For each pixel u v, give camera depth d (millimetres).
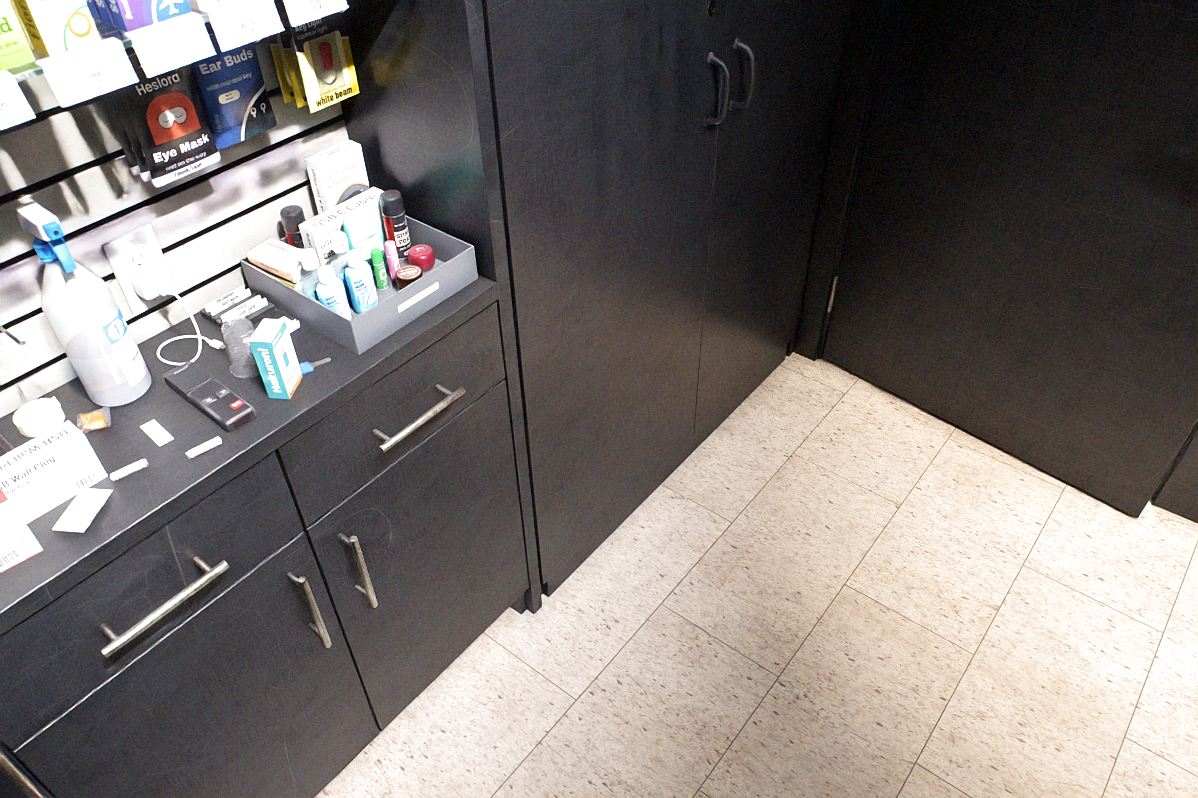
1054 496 2235
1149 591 2017
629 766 1735
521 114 1281
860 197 2275
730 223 1972
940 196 2114
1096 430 2125
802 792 1691
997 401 2284
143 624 1064
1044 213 1956
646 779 1715
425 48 1205
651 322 1868
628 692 1853
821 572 2074
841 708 1818
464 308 1354
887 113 2106
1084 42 1733
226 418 1143
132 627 1060
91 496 1058
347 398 1233
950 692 1840
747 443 2397
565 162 1409
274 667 1357
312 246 1352
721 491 2269
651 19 1433
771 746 1760
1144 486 2108
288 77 1290
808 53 1931
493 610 1843
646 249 1725
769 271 2266
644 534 2168
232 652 1269
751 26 1692
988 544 2126
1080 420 2142
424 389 1367
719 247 1978
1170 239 1798
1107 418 2090
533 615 2000
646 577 2072
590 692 1855
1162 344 1913
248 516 1184
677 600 2023
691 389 2182
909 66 2010
